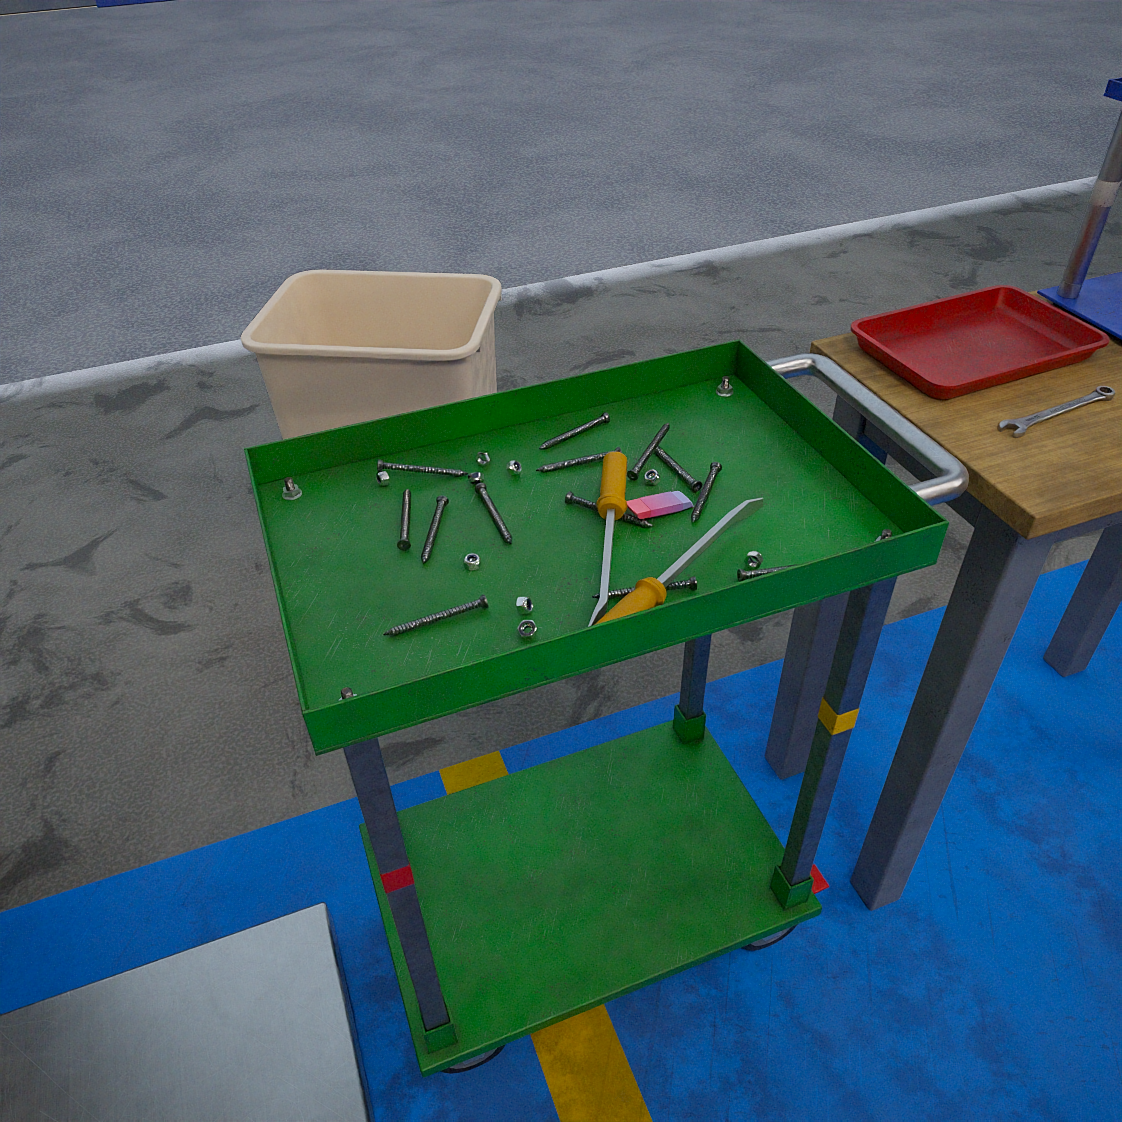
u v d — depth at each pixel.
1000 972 1.180
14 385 2.399
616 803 1.215
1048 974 1.176
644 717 1.510
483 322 1.507
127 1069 1.046
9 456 2.147
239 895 1.291
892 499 0.762
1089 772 1.405
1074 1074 1.087
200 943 1.239
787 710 1.322
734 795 1.219
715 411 0.909
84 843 1.361
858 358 0.945
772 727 1.385
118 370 2.444
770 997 1.164
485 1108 1.077
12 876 1.323
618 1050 1.121
